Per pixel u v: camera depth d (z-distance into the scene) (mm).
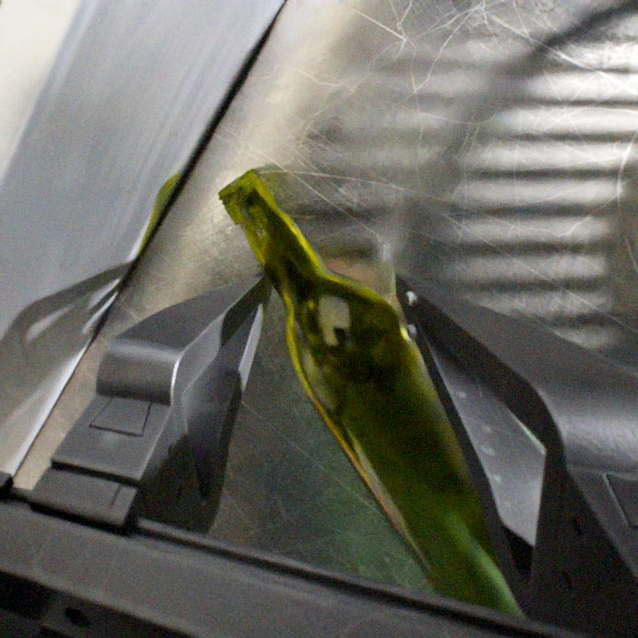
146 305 172
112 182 100
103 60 67
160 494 57
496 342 66
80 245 105
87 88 67
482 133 130
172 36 84
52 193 77
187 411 89
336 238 146
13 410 138
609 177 121
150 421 60
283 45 146
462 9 129
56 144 68
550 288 128
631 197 120
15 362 112
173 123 115
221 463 84
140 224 146
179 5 79
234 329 95
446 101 132
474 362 70
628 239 121
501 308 132
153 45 79
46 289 102
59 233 90
